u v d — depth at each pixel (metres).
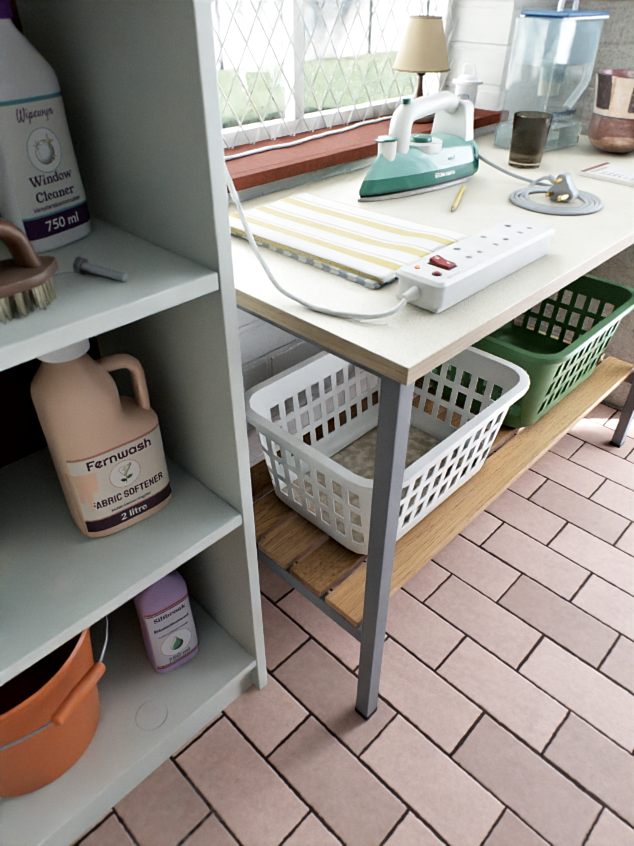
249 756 1.039
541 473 1.631
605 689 1.140
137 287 0.616
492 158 1.297
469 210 1.012
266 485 1.225
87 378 0.704
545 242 0.832
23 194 0.646
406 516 1.137
